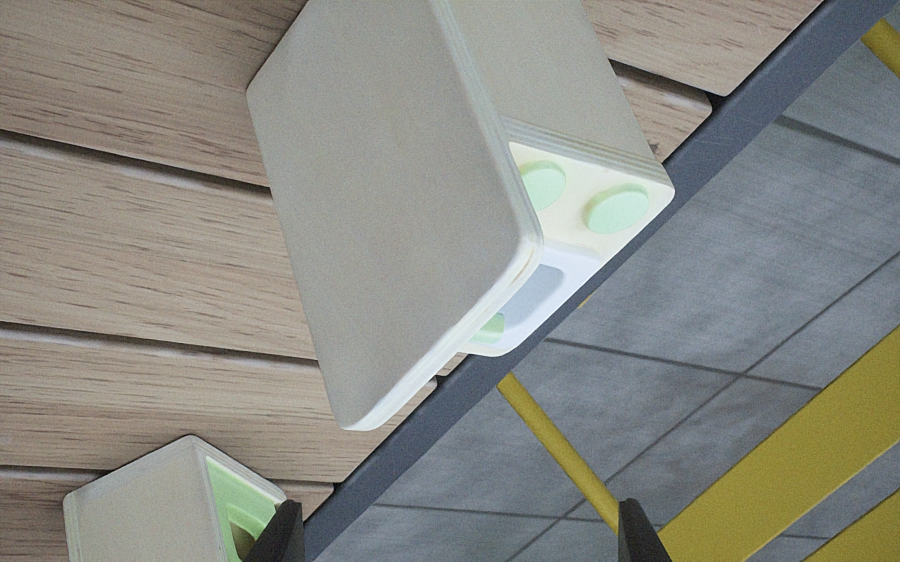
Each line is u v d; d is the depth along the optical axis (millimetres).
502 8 374
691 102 498
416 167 347
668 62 475
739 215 1952
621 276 1996
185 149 441
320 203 380
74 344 511
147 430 574
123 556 570
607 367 2217
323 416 607
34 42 389
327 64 388
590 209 363
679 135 511
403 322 342
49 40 390
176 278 496
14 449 557
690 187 541
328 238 374
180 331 524
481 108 334
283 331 543
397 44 361
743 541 977
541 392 2222
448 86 341
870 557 914
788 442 929
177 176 455
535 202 351
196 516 564
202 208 468
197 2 393
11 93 402
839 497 3002
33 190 438
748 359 2336
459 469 2365
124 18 391
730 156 531
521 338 404
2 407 531
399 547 2561
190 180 458
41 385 526
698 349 2254
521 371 2146
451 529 2563
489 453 2349
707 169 534
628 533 202
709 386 2380
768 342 2305
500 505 2537
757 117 515
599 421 2369
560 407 2285
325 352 367
